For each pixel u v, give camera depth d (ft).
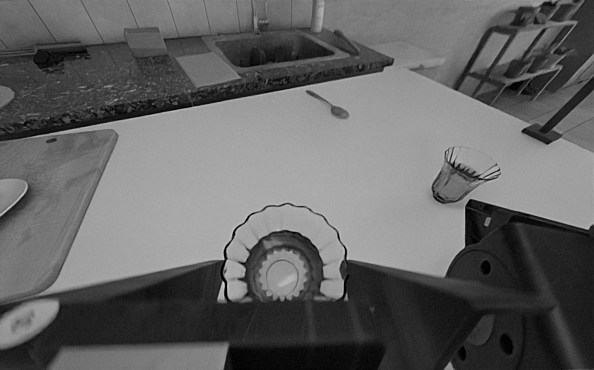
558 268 0.241
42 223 0.982
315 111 1.874
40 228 0.965
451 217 1.150
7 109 1.756
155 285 0.194
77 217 1.021
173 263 0.926
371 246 1.016
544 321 0.213
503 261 0.276
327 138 1.604
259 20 3.465
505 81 6.928
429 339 0.184
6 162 1.240
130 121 1.658
